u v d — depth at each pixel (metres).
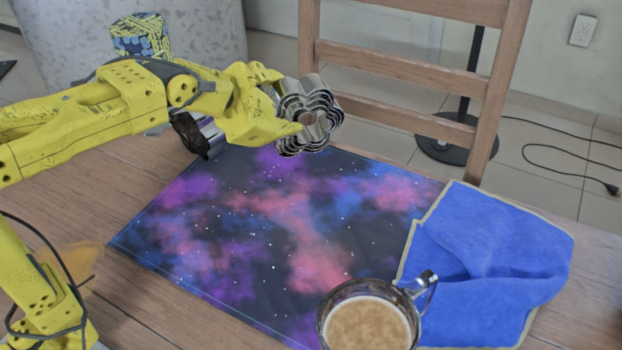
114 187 0.594
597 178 1.578
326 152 0.618
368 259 0.490
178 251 0.511
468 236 0.478
